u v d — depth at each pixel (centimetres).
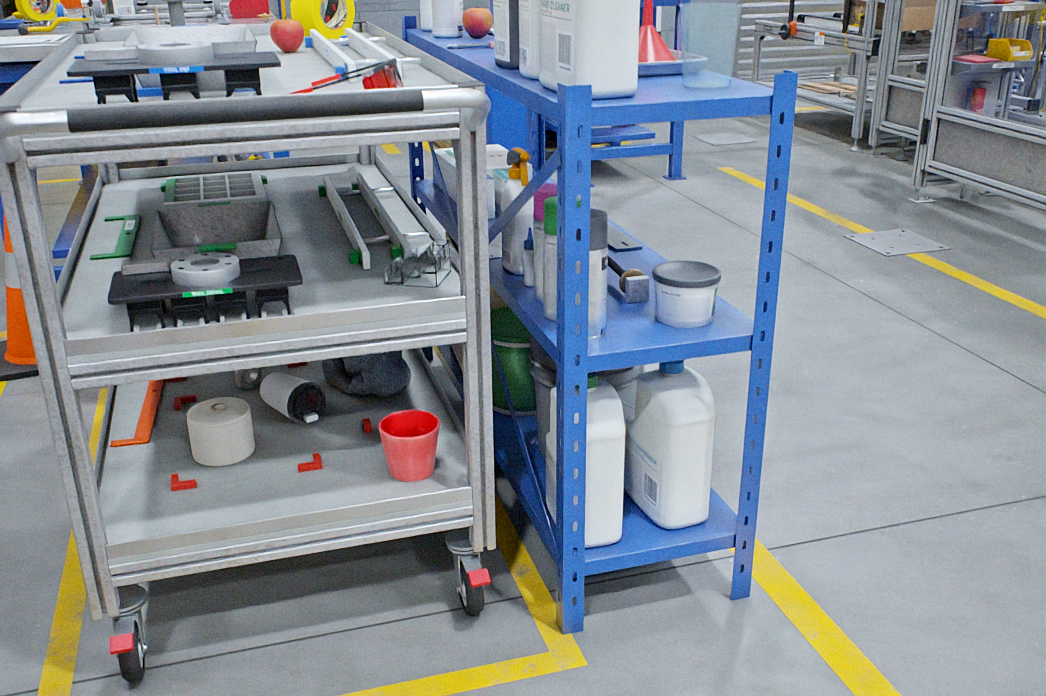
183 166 246.1
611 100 145.7
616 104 142.6
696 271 167.1
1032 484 219.6
